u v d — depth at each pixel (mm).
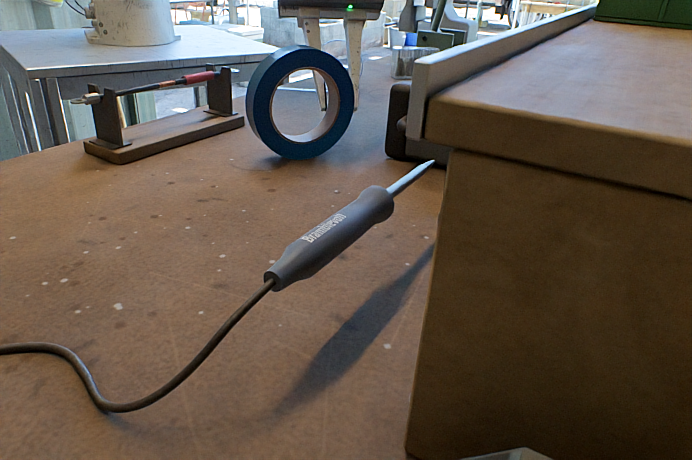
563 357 177
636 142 140
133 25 996
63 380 267
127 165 531
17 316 310
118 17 988
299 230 425
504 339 186
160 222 425
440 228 182
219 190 487
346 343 304
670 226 144
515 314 180
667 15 414
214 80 651
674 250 146
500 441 206
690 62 256
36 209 434
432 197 499
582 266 161
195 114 656
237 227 424
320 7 594
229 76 635
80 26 2318
